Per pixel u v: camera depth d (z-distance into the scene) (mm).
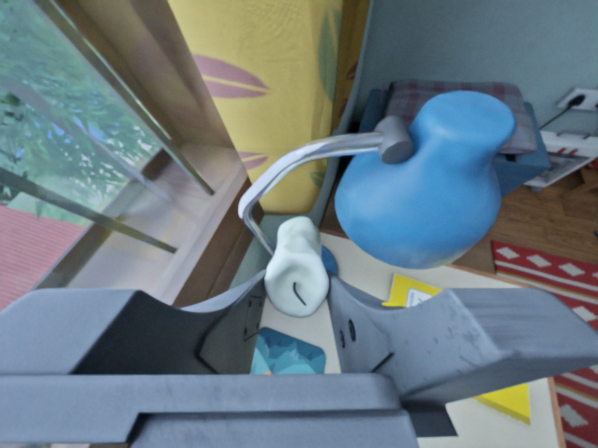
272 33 95
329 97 122
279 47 100
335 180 1442
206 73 118
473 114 89
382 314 54
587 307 942
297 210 268
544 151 873
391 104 1019
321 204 1055
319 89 117
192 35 101
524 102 1042
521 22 894
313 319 389
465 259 1115
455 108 92
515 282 384
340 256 446
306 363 353
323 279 115
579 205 1197
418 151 104
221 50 105
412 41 1076
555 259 1057
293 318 394
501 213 1225
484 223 113
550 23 868
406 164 111
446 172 100
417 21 1004
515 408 295
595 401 787
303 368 350
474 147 86
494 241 1139
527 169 868
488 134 84
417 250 122
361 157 144
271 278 119
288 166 118
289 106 129
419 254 125
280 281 124
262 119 141
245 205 160
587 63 931
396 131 99
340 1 83
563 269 1031
